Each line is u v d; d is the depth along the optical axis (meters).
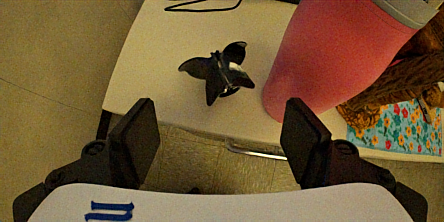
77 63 0.717
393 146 0.198
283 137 0.104
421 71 0.083
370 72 0.072
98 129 0.956
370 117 0.198
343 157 0.055
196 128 0.234
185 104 0.241
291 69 0.113
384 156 0.198
